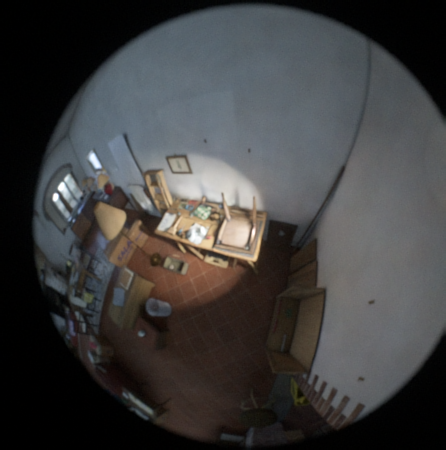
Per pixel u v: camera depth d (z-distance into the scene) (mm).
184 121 1009
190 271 2163
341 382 267
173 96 763
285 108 795
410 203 300
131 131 1069
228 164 1385
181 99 801
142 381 678
